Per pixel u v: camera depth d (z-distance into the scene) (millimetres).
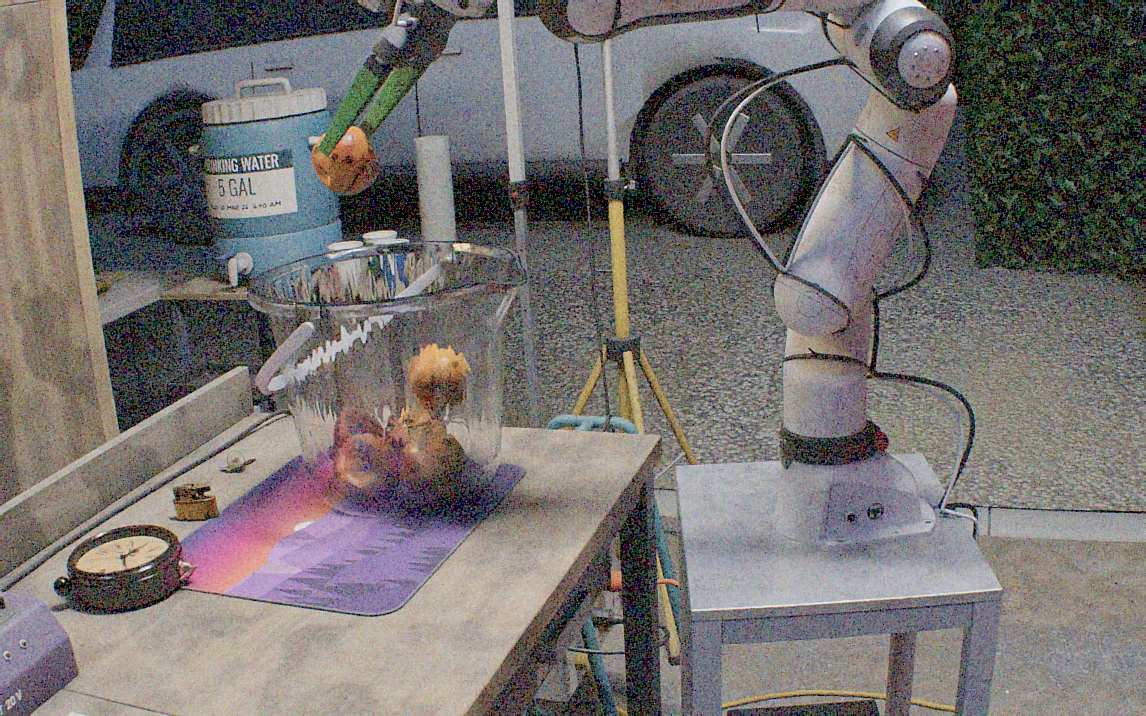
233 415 1720
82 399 1706
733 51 5240
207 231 6264
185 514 1397
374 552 1289
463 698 1009
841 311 1417
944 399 1575
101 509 1439
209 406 1661
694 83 5348
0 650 977
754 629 1435
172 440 1580
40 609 1038
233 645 1112
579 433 1604
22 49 1515
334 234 2945
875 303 1563
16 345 1561
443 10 1228
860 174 1420
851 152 1431
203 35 5964
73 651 1054
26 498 1304
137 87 6126
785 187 5356
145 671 1067
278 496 1452
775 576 1492
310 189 2845
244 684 1043
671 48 5306
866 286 1447
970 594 1408
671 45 5302
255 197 2795
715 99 5319
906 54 1265
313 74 5818
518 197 3100
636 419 2750
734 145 5363
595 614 1959
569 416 2249
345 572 1246
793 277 1416
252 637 1126
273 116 2756
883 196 1417
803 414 1542
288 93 2848
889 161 1400
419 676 1047
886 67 1282
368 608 1168
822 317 1418
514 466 1501
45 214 1601
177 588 1230
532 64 5501
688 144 5422
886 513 1566
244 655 1093
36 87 1554
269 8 5836
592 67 5428
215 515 1398
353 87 1260
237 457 1596
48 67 1573
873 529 1570
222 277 3015
